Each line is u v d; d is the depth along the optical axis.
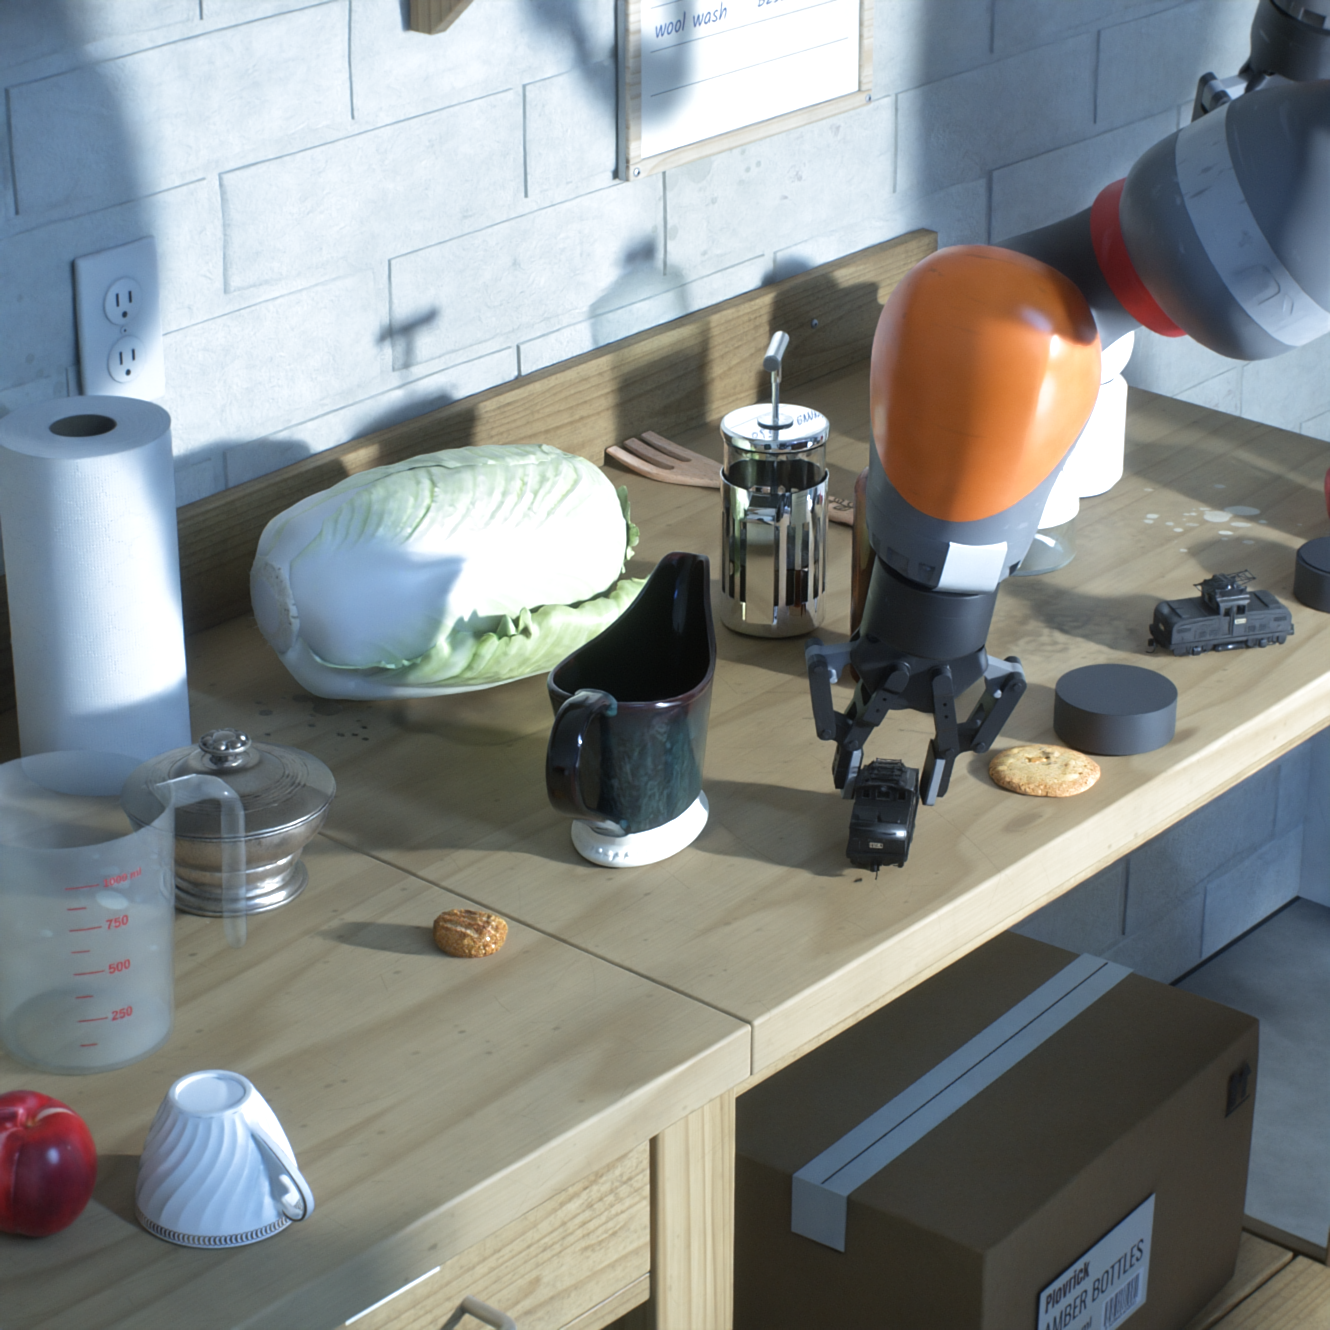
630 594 2.296
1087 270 1.976
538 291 2.601
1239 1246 2.909
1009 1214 2.501
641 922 2.020
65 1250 1.705
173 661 2.165
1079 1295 2.597
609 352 2.657
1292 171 1.780
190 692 2.307
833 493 2.632
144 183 2.274
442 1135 1.807
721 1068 1.902
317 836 2.118
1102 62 3.101
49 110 2.187
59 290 2.238
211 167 2.316
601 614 2.274
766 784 2.183
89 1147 1.697
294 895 2.041
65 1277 1.683
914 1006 2.777
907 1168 2.558
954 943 2.054
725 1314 2.051
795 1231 2.568
